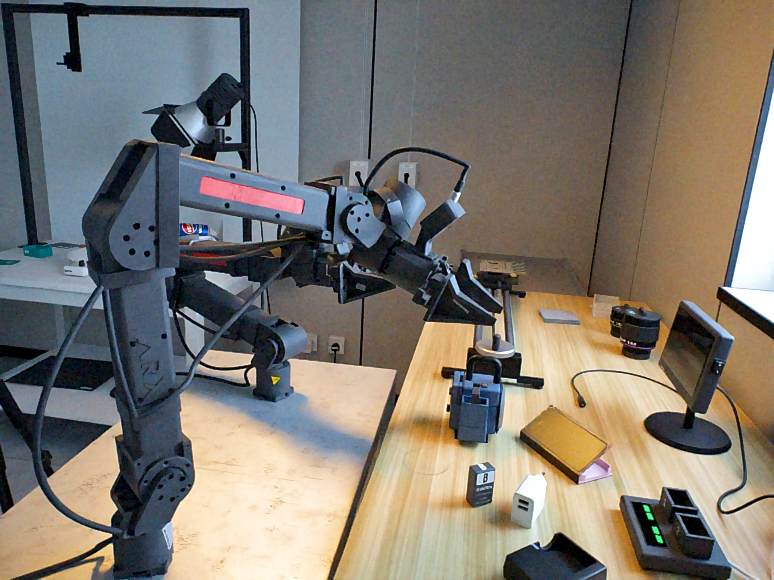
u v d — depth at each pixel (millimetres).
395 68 2542
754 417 1017
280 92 2577
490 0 2408
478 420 851
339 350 2893
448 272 735
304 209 649
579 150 2494
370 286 848
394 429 905
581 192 2535
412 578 606
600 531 694
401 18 2486
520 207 2597
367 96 2593
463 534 676
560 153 2510
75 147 2817
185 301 1088
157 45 2622
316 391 1078
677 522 651
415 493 748
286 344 988
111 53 2669
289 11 2486
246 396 1044
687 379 870
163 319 571
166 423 599
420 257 729
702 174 1376
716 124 1319
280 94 2579
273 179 617
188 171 553
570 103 2453
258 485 790
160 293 563
